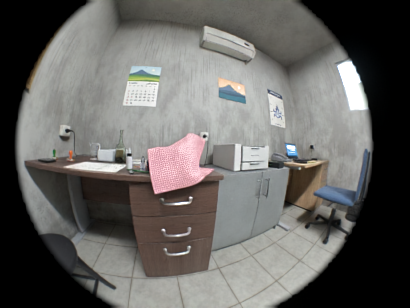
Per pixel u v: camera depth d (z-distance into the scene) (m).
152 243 0.430
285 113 1.582
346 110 0.730
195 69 1.165
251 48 1.174
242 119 1.314
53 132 0.462
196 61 1.169
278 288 0.262
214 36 1.036
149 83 1.030
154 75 1.041
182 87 1.125
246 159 0.772
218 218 0.672
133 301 0.225
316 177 0.997
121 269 0.420
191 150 0.516
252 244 0.736
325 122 1.103
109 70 0.909
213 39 1.064
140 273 0.435
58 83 0.418
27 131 0.236
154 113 1.053
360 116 0.526
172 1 0.750
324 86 1.015
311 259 0.352
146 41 1.006
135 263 0.508
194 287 0.384
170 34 1.082
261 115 1.407
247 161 0.776
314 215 0.872
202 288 0.377
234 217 0.706
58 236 0.190
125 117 0.978
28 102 0.211
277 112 1.507
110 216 0.907
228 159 0.834
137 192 0.423
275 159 1.111
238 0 0.671
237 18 0.954
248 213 0.740
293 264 0.393
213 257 0.644
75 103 0.670
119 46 0.919
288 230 0.777
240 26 1.083
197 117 1.165
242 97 1.317
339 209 0.718
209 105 1.202
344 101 0.737
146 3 0.722
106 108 0.921
